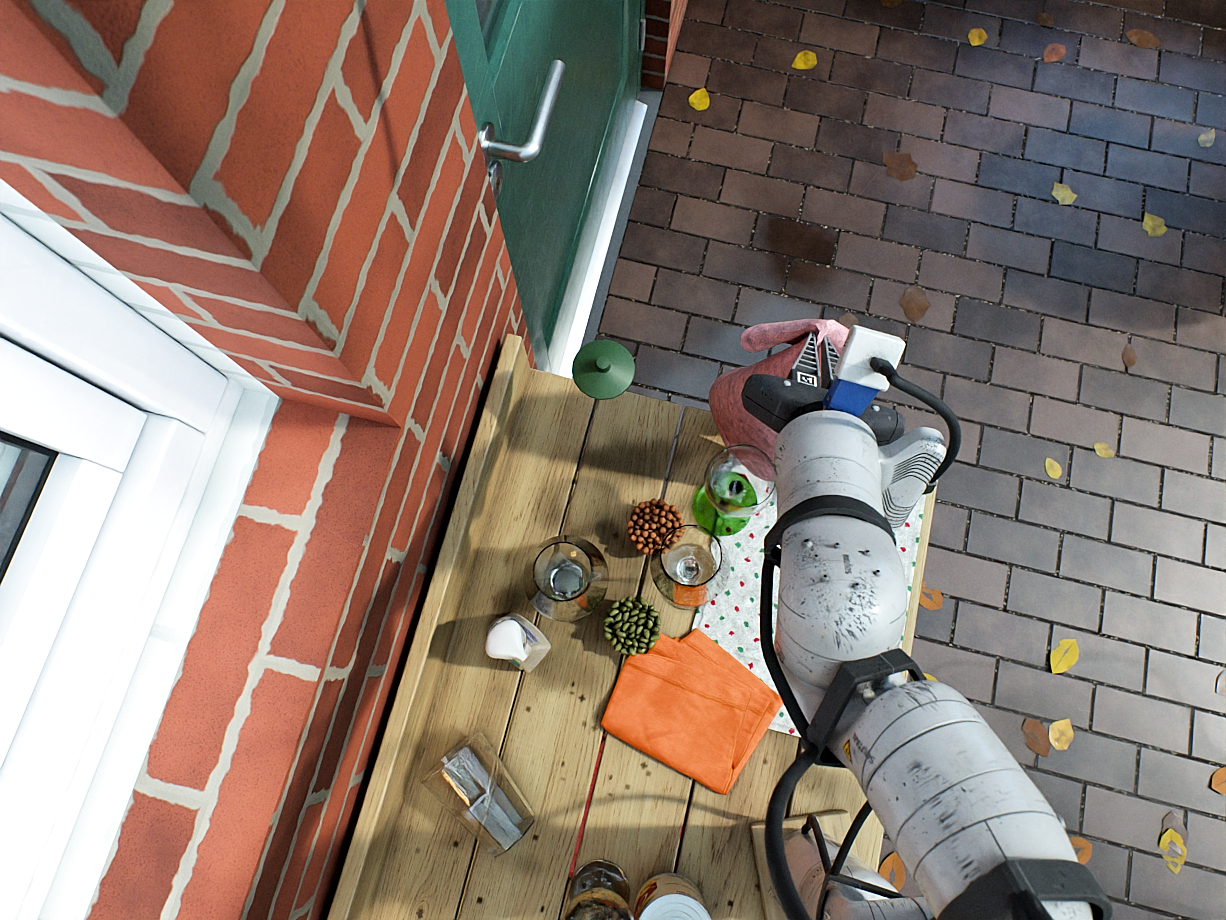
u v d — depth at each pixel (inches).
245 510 27.13
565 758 37.78
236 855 24.52
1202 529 74.57
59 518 21.92
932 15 88.52
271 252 16.91
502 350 38.21
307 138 17.23
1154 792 68.99
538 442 41.56
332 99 17.87
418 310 26.73
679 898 33.21
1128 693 70.98
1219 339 79.19
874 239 81.84
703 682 38.15
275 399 28.10
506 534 40.38
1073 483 75.62
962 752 14.79
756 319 79.67
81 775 24.29
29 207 16.39
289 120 16.38
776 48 87.47
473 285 32.45
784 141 84.63
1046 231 82.07
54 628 22.75
